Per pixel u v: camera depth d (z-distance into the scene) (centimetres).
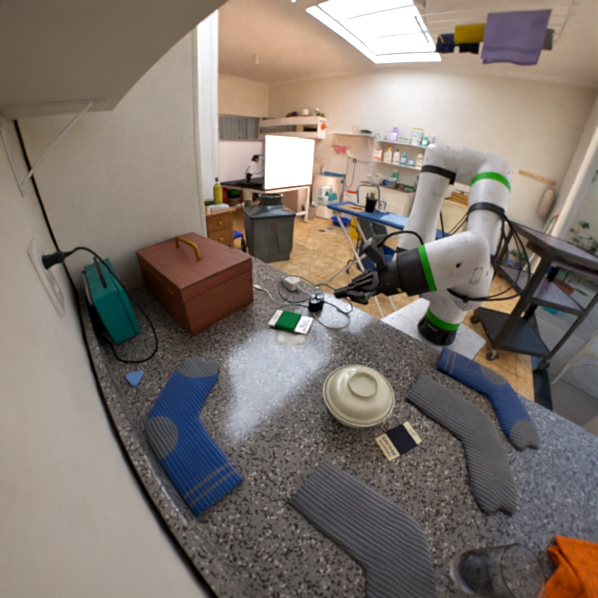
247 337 53.4
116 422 26.5
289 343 52.6
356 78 326.0
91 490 11.8
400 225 148.9
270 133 476.3
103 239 54.8
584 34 87.4
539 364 147.5
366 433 35.4
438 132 290.2
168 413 34.8
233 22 179.3
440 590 15.7
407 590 15.8
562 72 141.2
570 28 88.8
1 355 10.0
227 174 389.3
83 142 40.0
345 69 318.4
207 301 51.7
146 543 13.0
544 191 222.2
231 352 49.3
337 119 390.2
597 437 27.7
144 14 10.7
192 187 69.6
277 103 455.5
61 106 26.4
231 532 22.2
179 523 18.0
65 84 19.1
